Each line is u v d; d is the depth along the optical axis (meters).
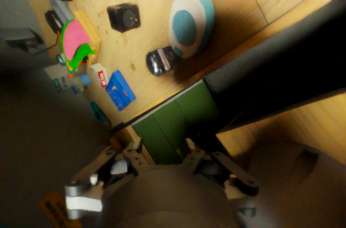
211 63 0.379
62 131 1.493
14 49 1.163
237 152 0.609
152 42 0.491
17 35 1.023
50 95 1.501
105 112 1.332
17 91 1.407
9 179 1.303
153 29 0.461
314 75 0.895
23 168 1.339
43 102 1.469
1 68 1.278
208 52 0.369
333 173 0.377
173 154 1.265
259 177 0.421
